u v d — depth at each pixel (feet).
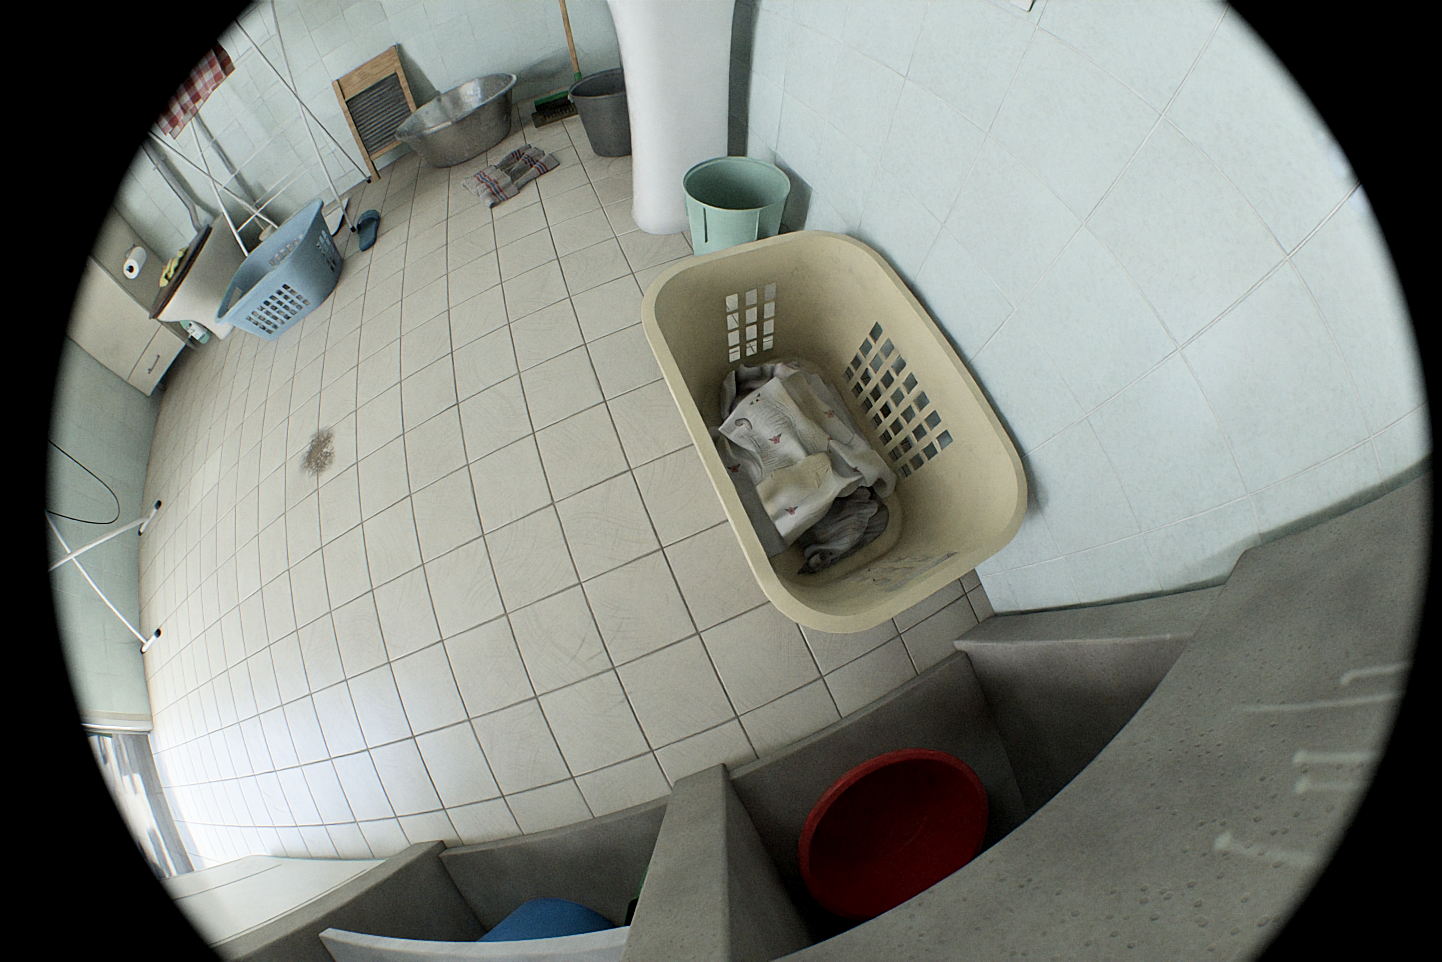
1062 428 1.410
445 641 2.121
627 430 2.534
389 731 1.914
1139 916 0.178
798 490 2.145
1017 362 1.507
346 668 1.995
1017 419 1.641
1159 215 0.648
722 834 1.200
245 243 2.793
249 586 2.046
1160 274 0.748
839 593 1.916
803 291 2.241
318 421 2.489
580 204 3.153
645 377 2.642
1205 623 0.596
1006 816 1.813
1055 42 0.549
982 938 0.311
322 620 2.065
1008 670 1.758
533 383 2.609
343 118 2.537
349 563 2.199
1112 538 1.311
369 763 1.823
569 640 2.179
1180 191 0.539
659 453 2.500
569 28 2.949
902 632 2.265
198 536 2.082
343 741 1.837
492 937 1.093
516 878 1.620
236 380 2.608
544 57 3.504
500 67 3.328
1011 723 1.831
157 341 1.887
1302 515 0.478
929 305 1.866
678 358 2.108
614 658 2.166
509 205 3.175
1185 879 0.170
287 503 2.277
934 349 1.797
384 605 2.146
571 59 3.377
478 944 0.720
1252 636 0.415
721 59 1.773
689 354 2.242
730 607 2.272
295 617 2.044
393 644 2.083
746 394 2.503
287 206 2.967
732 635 2.230
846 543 2.155
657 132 2.186
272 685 1.852
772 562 2.335
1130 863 0.267
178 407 2.497
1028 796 1.778
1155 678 0.888
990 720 1.995
